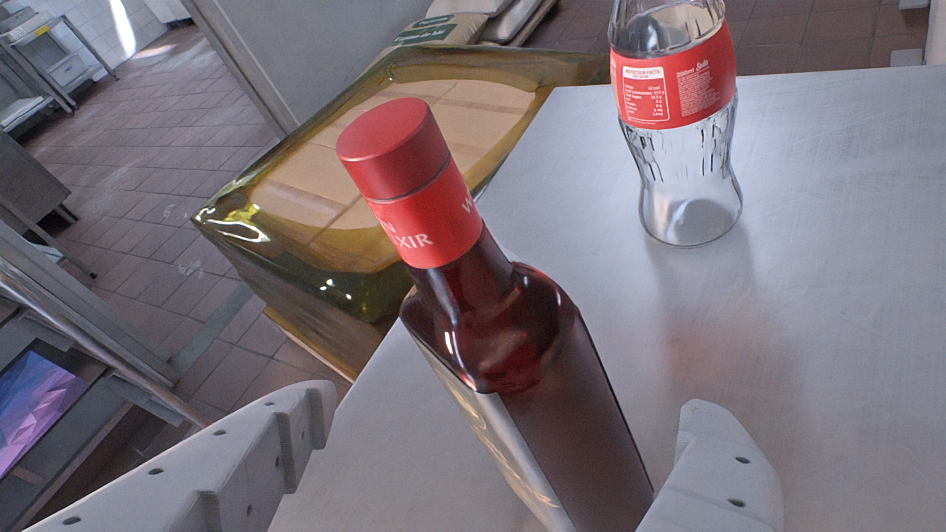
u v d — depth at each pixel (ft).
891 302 0.765
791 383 0.739
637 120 0.795
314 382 0.316
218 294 7.018
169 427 5.650
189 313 6.971
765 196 0.974
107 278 8.438
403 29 8.214
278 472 0.273
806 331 0.781
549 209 1.158
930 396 0.669
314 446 0.314
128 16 19.412
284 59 6.676
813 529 0.621
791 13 6.718
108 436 5.571
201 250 7.980
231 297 6.862
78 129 15.289
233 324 6.464
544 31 8.854
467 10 7.901
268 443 0.261
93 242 9.573
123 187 10.882
